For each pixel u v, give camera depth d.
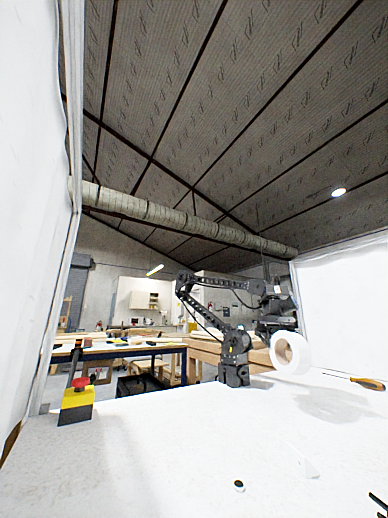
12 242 0.231
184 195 5.648
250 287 0.724
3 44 0.146
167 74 3.274
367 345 0.820
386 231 4.664
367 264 0.864
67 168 0.449
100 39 3.119
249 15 2.496
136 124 4.197
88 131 4.685
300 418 0.461
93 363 1.479
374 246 0.849
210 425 0.426
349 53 2.540
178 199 5.905
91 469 0.298
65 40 0.237
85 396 0.448
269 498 0.253
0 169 0.159
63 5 0.210
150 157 4.749
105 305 7.590
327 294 0.992
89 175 6.081
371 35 2.372
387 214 4.404
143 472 0.293
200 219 4.204
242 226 5.954
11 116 0.164
